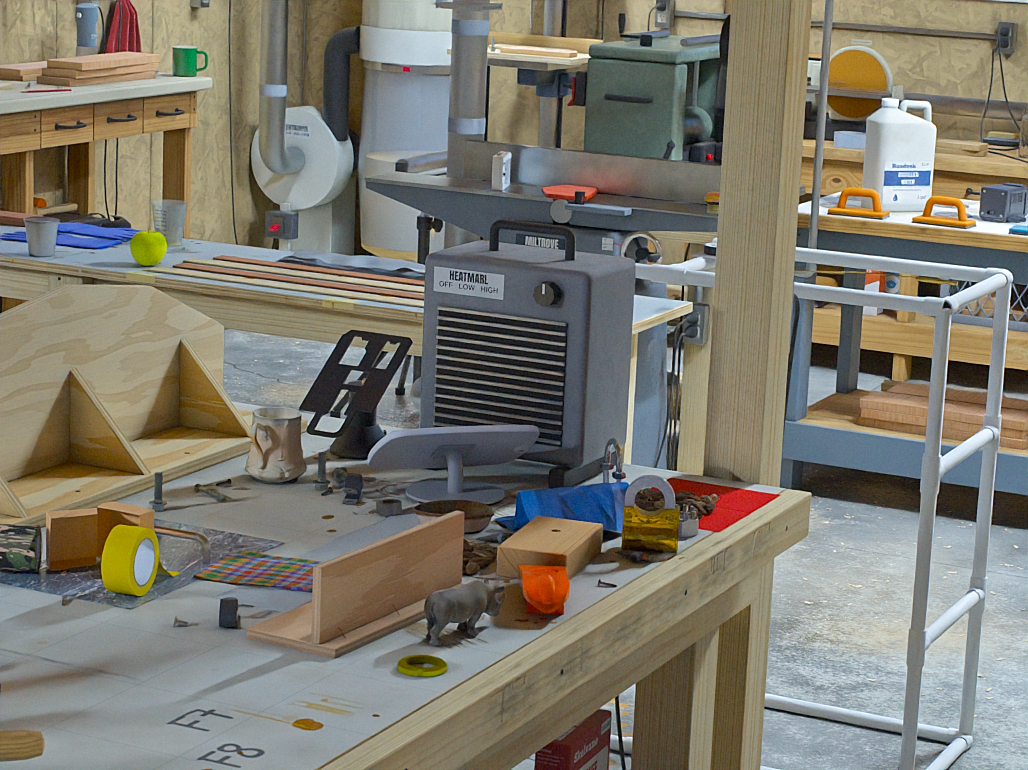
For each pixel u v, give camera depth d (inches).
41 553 118.55
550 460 137.66
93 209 331.14
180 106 318.04
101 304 136.50
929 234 252.04
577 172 258.35
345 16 378.45
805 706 196.84
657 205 250.93
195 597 115.12
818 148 254.23
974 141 337.42
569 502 127.33
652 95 263.65
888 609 226.23
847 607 226.29
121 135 307.21
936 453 172.32
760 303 138.88
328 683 104.19
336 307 190.92
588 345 135.79
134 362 140.13
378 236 360.99
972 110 333.59
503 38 350.18
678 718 137.92
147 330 140.88
